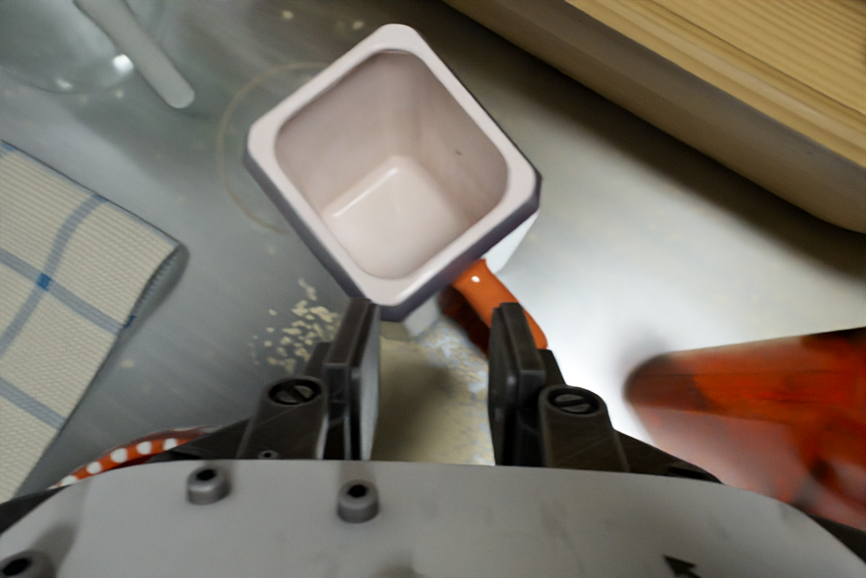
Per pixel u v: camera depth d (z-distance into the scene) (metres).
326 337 0.294
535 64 0.315
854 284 0.299
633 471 0.098
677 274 0.299
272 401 0.105
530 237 0.301
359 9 0.319
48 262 0.288
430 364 0.292
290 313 0.295
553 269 0.299
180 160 0.307
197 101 0.311
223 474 0.070
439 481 0.074
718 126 0.246
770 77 0.202
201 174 0.306
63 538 0.064
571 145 0.309
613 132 0.310
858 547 0.087
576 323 0.295
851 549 0.087
